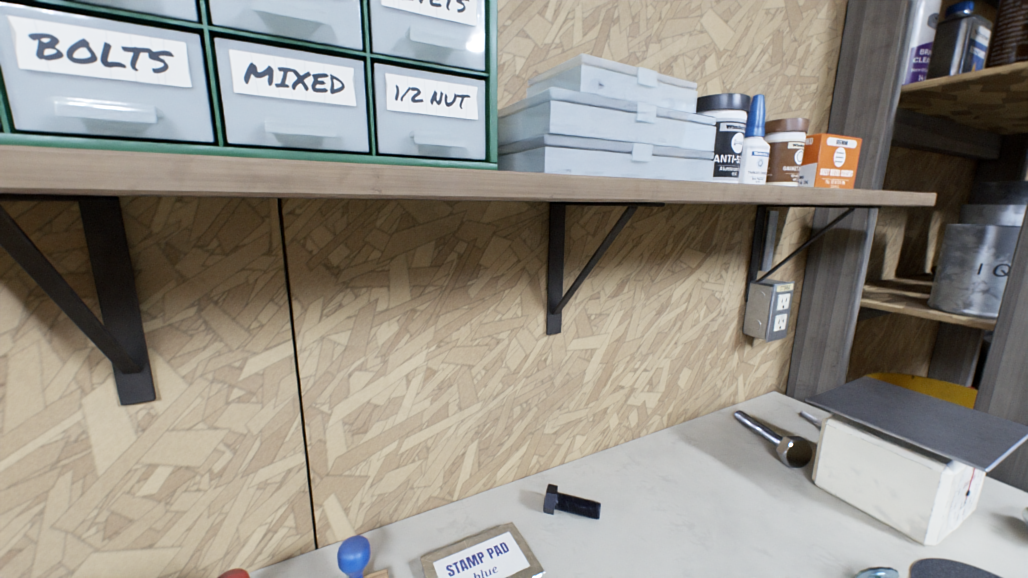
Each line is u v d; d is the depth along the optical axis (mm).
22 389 325
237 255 375
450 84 254
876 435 503
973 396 835
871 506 506
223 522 412
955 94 717
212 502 404
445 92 254
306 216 396
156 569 392
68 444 344
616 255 591
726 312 741
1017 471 599
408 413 485
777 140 526
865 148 727
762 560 448
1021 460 595
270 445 419
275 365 408
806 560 449
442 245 466
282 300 400
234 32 202
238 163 200
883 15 689
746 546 466
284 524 441
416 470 504
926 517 460
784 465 613
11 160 165
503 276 510
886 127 705
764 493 553
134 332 346
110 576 376
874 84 708
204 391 383
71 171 174
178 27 196
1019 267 581
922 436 462
